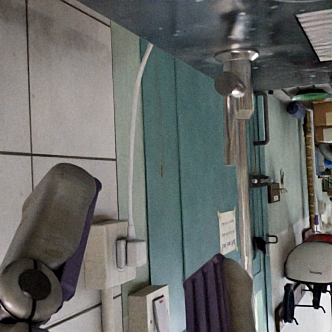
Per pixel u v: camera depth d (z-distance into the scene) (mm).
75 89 671
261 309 1655
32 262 93
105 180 732
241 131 469
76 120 669
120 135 800
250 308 131
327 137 2176
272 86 651
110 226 669
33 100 588
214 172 1256
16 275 89
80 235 107
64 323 622
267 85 643
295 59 510
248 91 464
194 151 1129
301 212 2521
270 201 1794
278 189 1816
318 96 1917
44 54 612
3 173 535
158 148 926
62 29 650
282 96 1968
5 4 552
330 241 2185
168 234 963
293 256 1967
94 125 711
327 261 1889
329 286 3553
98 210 710
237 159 470
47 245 99
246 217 466
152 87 915
